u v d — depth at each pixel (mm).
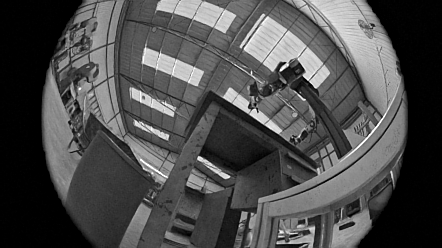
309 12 2092
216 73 6010
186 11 3303
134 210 216
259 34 3867
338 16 985
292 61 421
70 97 1227
